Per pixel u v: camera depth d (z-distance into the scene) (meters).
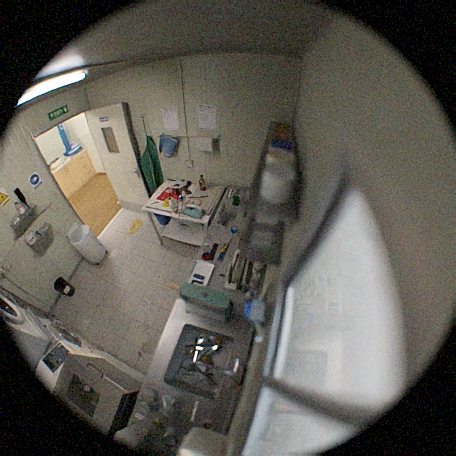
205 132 1.847
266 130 1.662
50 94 1.020
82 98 1.578
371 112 0.182
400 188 0.130
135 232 2.820
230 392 0.837
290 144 0.832
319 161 0.477
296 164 0.924
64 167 3.142
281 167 0.655
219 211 1.762
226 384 0.875
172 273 2.346
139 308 1.969
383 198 0.158
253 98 1.442
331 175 0.357
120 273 2.285
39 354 0.685
